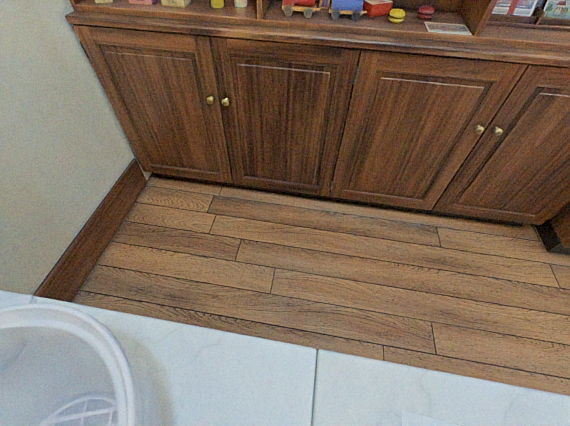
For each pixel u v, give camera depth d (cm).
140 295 132.1
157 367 34.4
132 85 126.2
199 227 156.6
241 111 127.3
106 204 142.9
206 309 128.7
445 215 164.2
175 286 135.2
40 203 109.5
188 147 149.0
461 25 101.0
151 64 117.1
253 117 128.5
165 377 33.8
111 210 147.1
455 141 121.7
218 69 113.8
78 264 130.2
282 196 171.9
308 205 167.9
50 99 107.6
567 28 99.1
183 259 144.2
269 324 125.1
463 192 142.4
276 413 31.8
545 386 112.5
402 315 128.7
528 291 137.0
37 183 107.1
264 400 32.5
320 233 155.6
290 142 135.7
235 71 114.2
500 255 149.1
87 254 134.8
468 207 148.6
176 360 34.9
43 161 108.3
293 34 98.9
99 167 137.2
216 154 149.6
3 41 89.4
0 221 96.0
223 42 105.6
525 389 33.8
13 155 97.2
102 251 144.7
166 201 167.8
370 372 34.5
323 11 108.1
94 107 129.1
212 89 121.0
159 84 123.6
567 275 142.7
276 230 156.3
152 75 120.8
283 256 146.3
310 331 123.6
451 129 117.2
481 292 136.2
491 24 101.7
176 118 136.0
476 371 115.2
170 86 123.4
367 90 110.4
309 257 146.2
